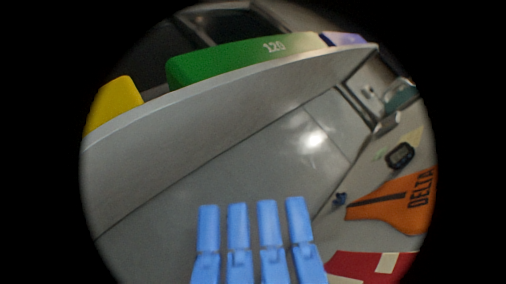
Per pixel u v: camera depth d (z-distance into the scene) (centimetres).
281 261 8.6
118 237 35.3
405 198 28.0
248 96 29.3
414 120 53.8
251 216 48.9
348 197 48.0
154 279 35.1
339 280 24.3
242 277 7.9
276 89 35.3
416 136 43.3
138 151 20.0
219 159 51.8
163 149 24.1
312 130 71.1
